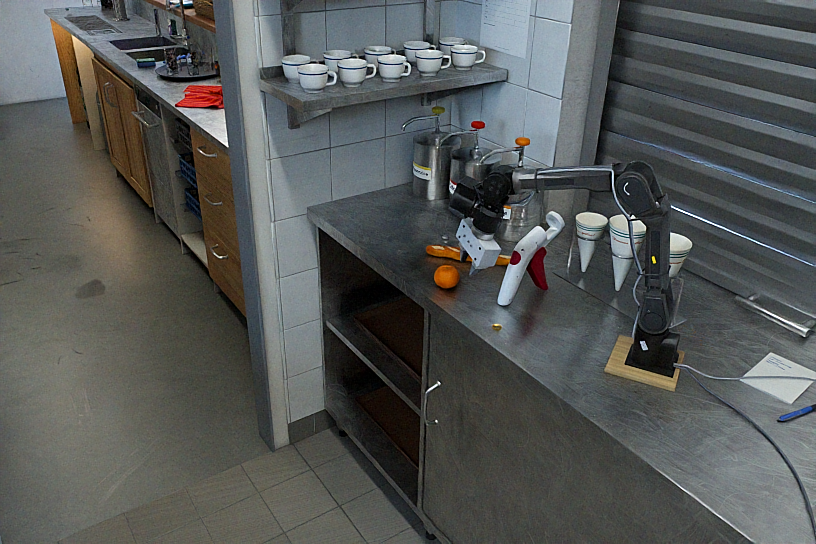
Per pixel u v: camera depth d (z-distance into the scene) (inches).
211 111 125.51
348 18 80.86
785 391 57.09
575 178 54.98
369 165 90.98
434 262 75.60
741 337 64.05
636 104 76.33
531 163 84.49
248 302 92.97
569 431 58.24
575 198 85.91
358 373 103.79
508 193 58.07
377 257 76.37
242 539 88.53
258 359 95.82
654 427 53.20
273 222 86.40
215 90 137.49
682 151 73.19
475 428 70.42
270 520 91.22
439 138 88.60
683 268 75.42
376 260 76.05
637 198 52.69
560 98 77.92
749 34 64.85
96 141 211.60
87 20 201.55
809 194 63.43
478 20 85.79
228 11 73.04
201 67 153.63
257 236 86.19
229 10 72.83
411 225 83.62
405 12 84.74
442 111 87.02
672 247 64.84
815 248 63.79
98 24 196.44
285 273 90.49
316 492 95.52
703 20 68.34
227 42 75.49
